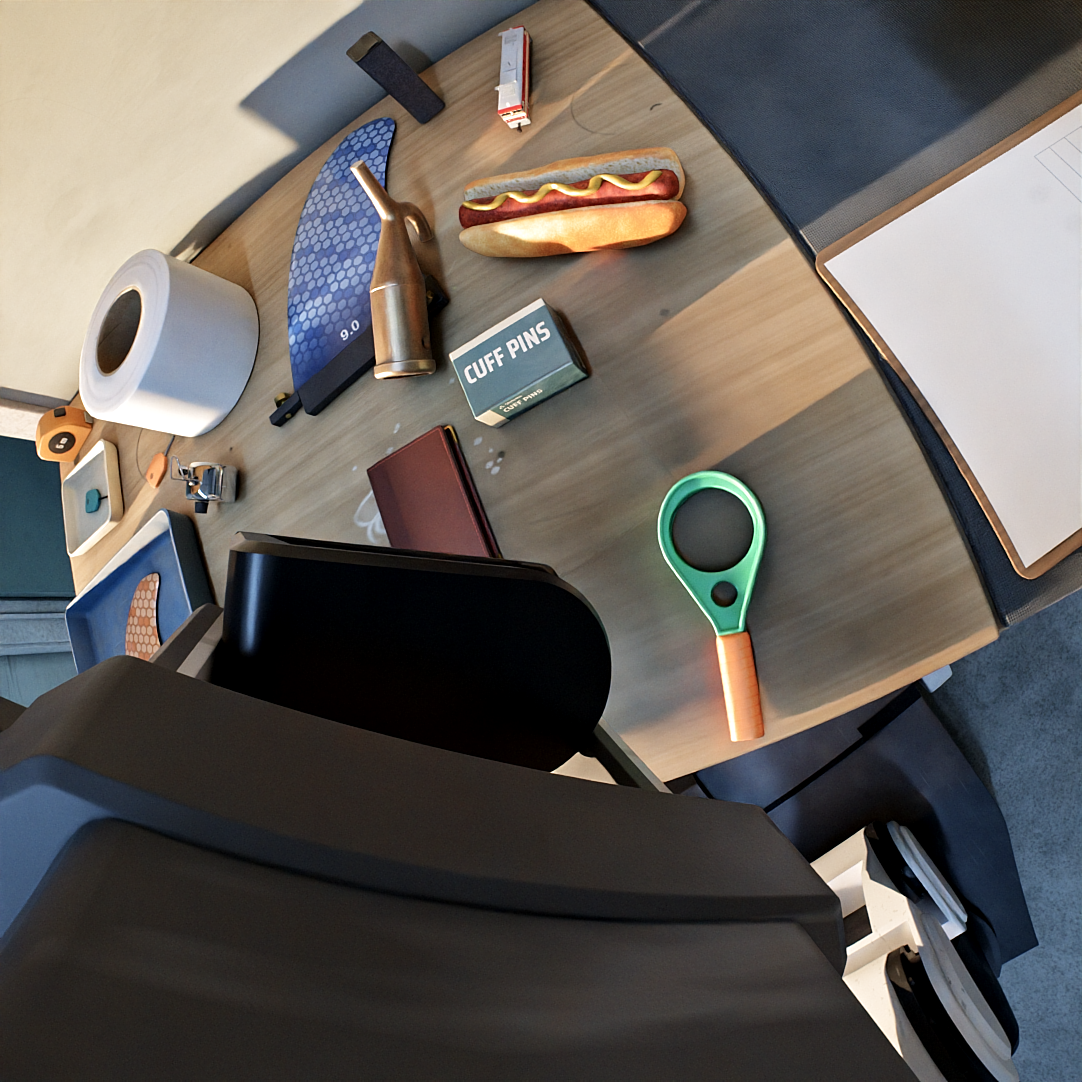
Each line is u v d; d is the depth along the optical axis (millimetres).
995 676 905
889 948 480
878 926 492
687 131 373
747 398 352
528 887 54
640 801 78
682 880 63
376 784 61
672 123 377
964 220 295
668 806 79
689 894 60
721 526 354
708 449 359
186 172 473
